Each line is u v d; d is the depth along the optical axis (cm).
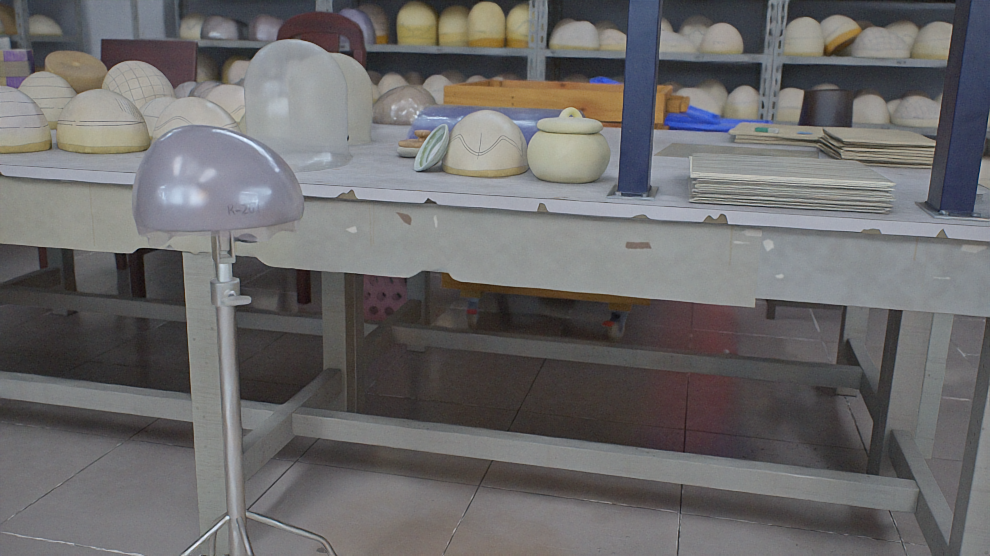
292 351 271.8
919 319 178.8
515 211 134.5
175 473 194.1
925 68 415.8
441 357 269.9
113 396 194.3
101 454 202.0
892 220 122.4
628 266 132.4
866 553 170.1
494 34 403.6
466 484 192.8
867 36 369.9
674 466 169.1
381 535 171.9
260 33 426.4
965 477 132.0
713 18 431.3
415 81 446.2
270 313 252.2
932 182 131.9
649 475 170.7
